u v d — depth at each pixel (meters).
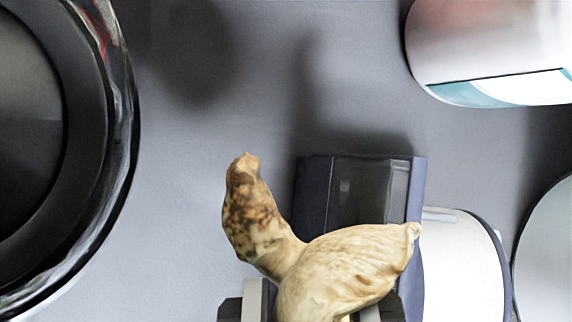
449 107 0.405
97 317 0.356
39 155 0.224
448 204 0.406
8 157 0.218
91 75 0.231
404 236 0.261
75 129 0.230
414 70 0.389
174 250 0.366
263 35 0.376
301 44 0.382
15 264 0.226
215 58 0.370
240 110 0.373
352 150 0.390
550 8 0.302
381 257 0.257
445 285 0.326
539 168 0.421
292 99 0.381
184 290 0.367
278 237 0.269
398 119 0.397
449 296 0.326
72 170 0.230
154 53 0.361
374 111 0.393
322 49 0.385
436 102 0.403
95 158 0.231
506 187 0.416
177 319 0.366
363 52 0.391
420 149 0.401
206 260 0.370
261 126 0.377
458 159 0.407
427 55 0.375
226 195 0.272
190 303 0.368
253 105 0.375
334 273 0.254
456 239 0.338
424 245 0.330
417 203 0.314
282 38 0.379
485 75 0.346
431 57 0.373
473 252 0.337
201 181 0.369
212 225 0.370
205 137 0.369
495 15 0.329
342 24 0.388
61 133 0.229
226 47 0.371
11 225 0.225
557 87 0.320
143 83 0.360
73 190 0.230
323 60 0.385
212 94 0.369
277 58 0.378
